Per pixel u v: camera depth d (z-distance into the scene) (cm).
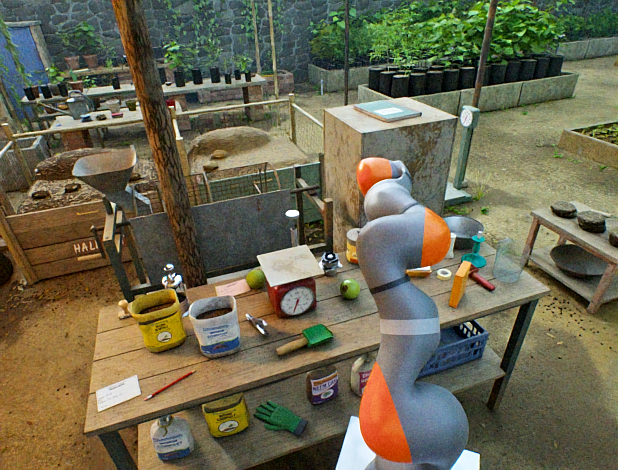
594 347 230.7
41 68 674.2
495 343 237.4
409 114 188.5
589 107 624.3
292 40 826.8
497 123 582.1
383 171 124.4
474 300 153.7
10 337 261.5
